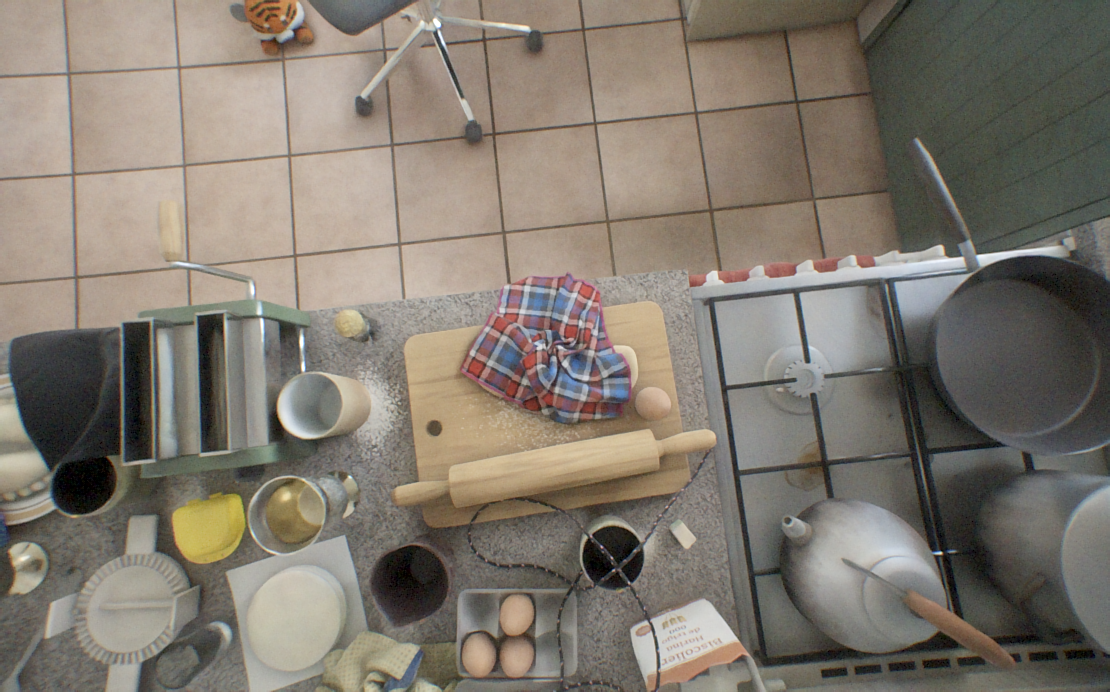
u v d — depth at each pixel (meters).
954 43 1.403
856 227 1.689
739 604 0.725
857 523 0.634
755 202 1.699
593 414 0.693
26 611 0.697
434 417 0.708
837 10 1.709
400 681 0.648
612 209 1.696
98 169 1.709
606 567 0.688
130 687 0.666
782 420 0.763
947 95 1.438
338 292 1.663
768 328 0.779
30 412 0.693
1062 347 0.731
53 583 0.700
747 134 1.726
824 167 1.713
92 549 0.705
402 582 0.659
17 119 1.728
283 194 1.701
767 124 1.731
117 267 1.672
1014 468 0.756
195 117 1.731
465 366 0.709
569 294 0.724
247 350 0.628
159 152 1.717
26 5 1.773
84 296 1.661
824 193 1.703
